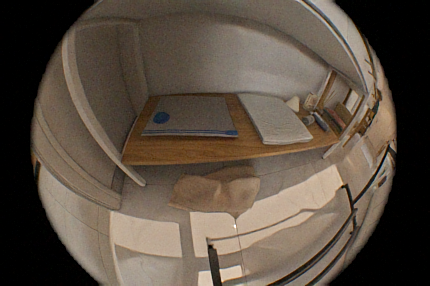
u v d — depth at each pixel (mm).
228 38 378
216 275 181
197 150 324
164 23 274
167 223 344
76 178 139
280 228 345
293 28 195
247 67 501
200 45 393
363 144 975
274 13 142
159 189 433
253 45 406
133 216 328
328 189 450
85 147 207
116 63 316
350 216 202
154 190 426
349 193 336
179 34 334
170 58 416
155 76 466
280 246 285
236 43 399
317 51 305
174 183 461
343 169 553
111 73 304
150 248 255
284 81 569
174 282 163
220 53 435
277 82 575
